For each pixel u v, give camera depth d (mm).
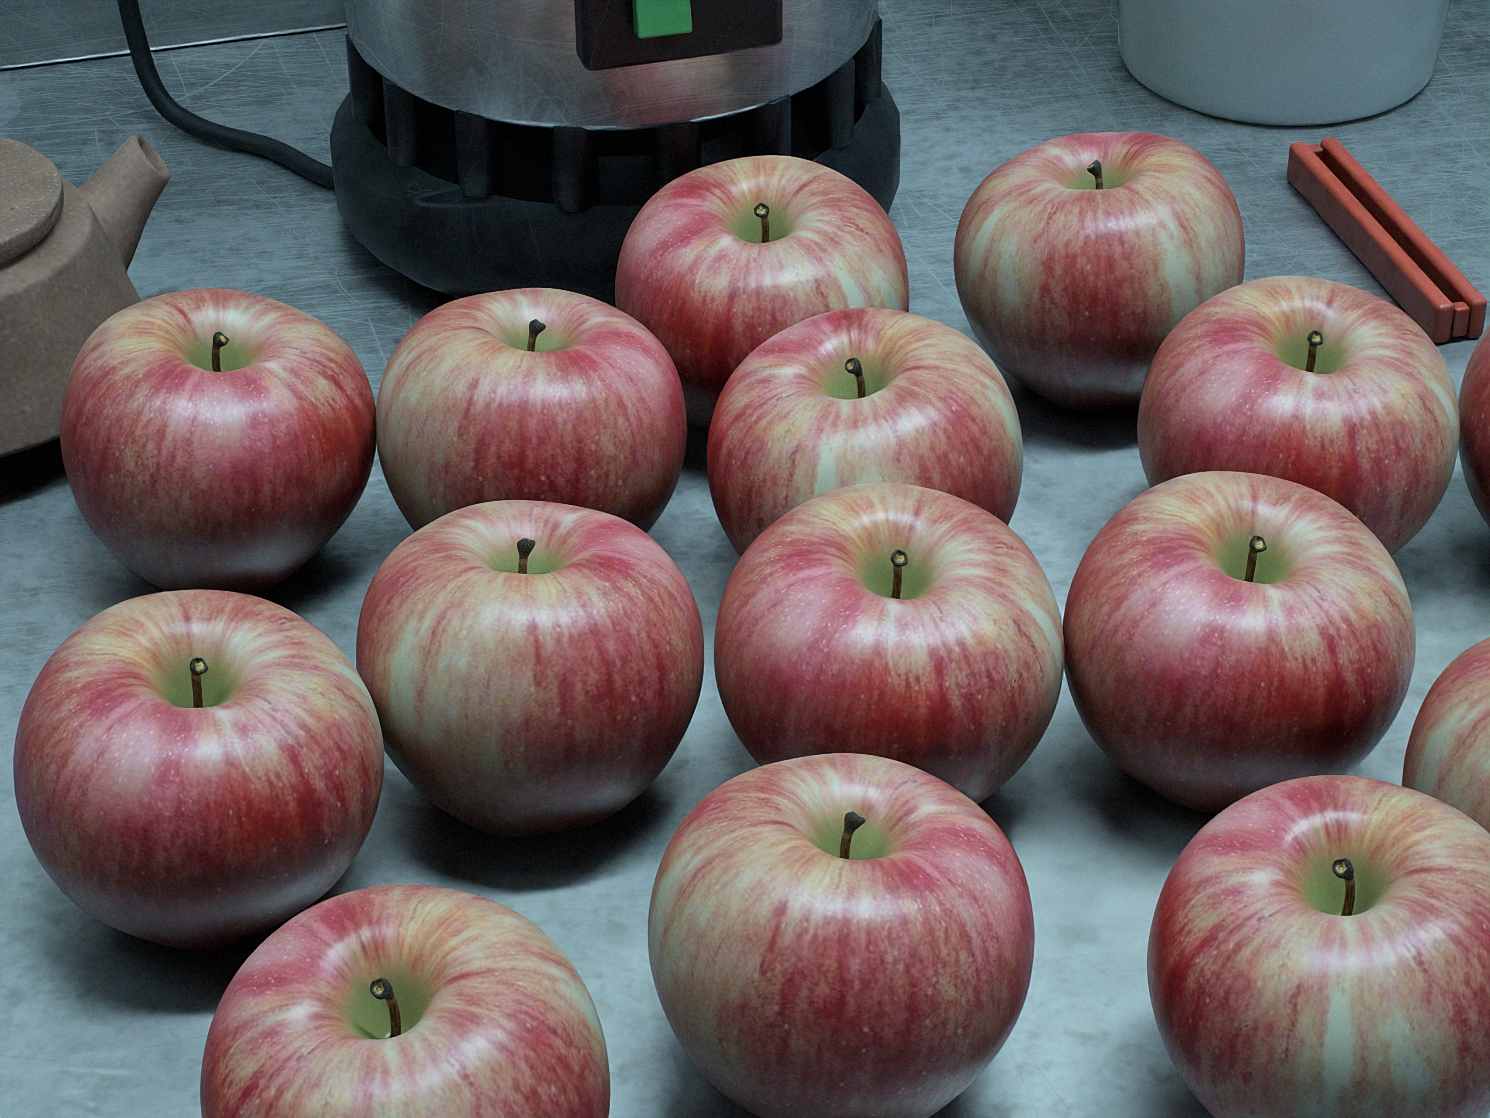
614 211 963
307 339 857
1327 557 767
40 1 1128
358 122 1008
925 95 1119
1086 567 778
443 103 958
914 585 774
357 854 788
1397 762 814
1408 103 1111
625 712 754
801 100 1095
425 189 980
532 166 1057
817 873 668
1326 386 832
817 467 816
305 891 738
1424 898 662
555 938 762
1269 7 1067
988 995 671
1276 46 1076
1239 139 1090
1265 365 838
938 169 1075
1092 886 776
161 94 1097
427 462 839
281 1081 631
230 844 716
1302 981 653
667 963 682
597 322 860
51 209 909
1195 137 1092
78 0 1132
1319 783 693
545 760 752
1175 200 906
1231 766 760
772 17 928
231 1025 645
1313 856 682
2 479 925
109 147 1092
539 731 748
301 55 1149
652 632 756
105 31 1141
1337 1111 657
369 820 747
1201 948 668
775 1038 666
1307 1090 655
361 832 744
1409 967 652
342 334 990
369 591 774
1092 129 1097
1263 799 693
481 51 941
